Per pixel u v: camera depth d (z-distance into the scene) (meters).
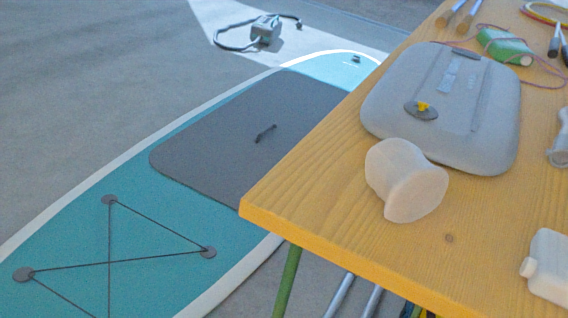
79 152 1.742
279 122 2.120
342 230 0.486
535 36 1.271
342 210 0.513
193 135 1.908
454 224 0.527
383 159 0.508
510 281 0.466
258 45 2.942
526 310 0.438
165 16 3.069
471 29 1.222
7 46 2.331
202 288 1.297
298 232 0.483
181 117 2.028
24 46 2.363
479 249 0.499
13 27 2.521
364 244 0.474
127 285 1.265
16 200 1.486
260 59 2.765
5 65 2.174
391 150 0.510
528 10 1.444
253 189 0.517
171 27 2.930
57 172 1.629
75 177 1.624
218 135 1.941
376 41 3.409
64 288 1.226
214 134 1.942
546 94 0.919
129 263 1.325
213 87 2.364
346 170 0.580
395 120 0.648
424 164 0.486
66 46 2.448
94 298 1.212
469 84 0.799
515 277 0.472
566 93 0.942
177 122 1.985
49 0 2.932
